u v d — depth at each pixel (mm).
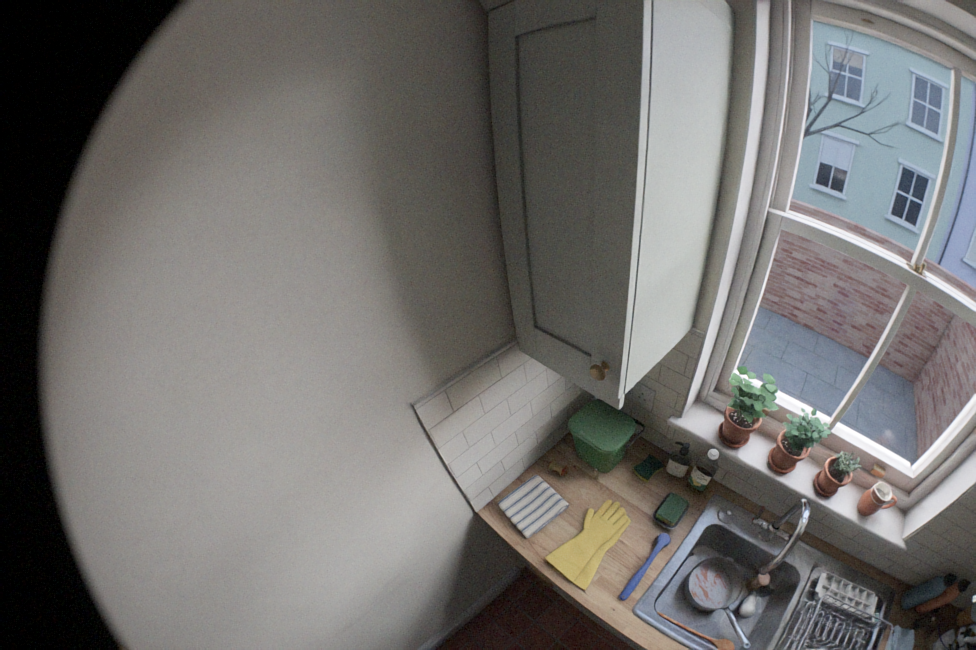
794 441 817
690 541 922
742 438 930
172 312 199
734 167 559
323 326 427
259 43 120
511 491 1062
